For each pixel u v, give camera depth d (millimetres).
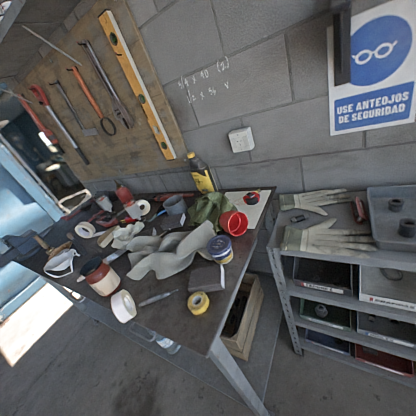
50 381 1470
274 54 636
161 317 566
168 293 613
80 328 1774
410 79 540
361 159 707
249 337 1026
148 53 812
